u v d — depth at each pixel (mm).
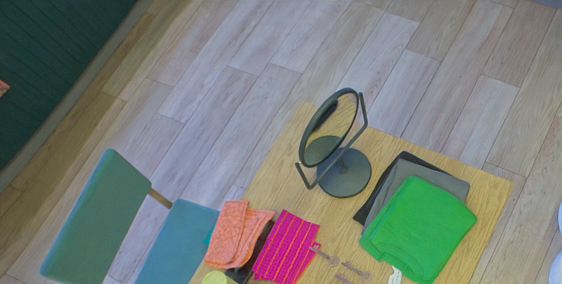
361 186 1189
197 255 1483
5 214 2124
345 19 2302
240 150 2127
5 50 1967
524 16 2241
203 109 2207
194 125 2184
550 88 2113
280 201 1206
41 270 1122
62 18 2079
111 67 2331
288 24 2320
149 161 2147
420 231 1131
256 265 1120
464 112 2105
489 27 2232
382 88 2169
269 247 1130
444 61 2190
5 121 2035
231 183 2083
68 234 1152
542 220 1938
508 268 1891
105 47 2311
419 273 1117
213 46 2316
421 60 2200
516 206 1963
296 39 2287
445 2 2294
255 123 2162
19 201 2140
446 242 1118
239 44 2306
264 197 1212
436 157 1212
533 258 1895
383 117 2125
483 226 1151
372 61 2216
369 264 1143
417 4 2301
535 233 1924
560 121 2062
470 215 1132
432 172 1164
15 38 1974
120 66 2329
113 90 2288
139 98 2259
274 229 1143
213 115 2192
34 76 2060
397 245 1132
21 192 2154
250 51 2287
